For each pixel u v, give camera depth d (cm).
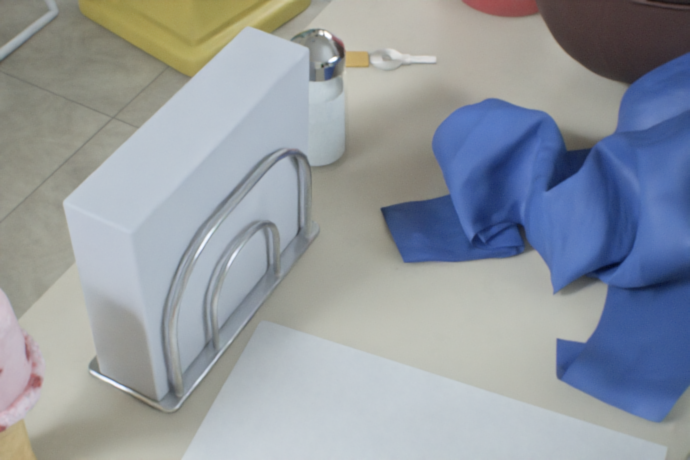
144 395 56.2
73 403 56.2
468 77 74.5
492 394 57.1
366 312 60.6
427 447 54.9
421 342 59.3
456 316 60.6
